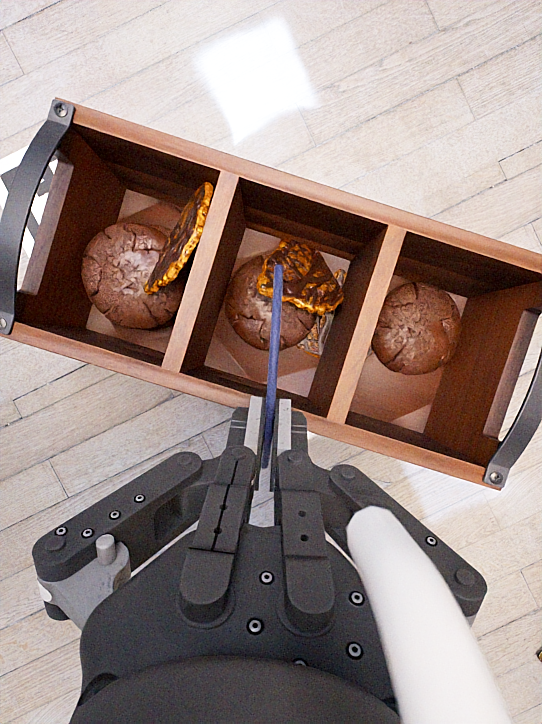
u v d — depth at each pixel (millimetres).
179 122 370
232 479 160
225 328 368
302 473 165
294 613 115
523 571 388
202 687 81
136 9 366
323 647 114
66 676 387
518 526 386
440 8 368
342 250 343
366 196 374
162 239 312
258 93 369
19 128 368
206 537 133
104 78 368
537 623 390
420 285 354
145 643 112
